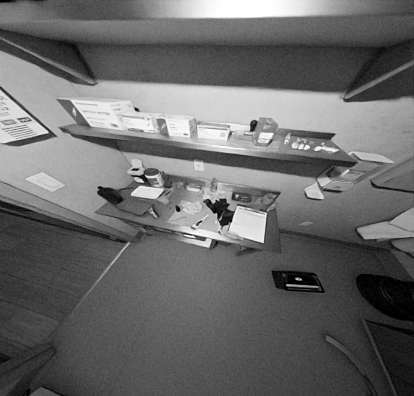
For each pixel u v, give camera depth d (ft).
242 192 3.224
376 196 2.483
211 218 2.628
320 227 4.132
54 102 1.742
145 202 2.875
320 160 1.310
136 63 1.506
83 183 2.391
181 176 3.247
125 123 1.641
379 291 3.489
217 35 0.962
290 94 1.448
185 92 1.656
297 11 0.635
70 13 0.805
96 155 2.467
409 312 3.090
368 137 1.649
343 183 2.041
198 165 2.790
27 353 2.612
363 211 2.962
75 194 2.317
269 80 1.385
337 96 1.379
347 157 1.322
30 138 1.635
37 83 1.563
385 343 2.770
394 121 1.456
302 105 1.511
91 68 1.651
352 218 3.303
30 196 1.761
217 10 0.682
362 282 3.914
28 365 2.398
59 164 1.982
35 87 1.557
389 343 2.717
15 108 1.389
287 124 1.722
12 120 1.388
